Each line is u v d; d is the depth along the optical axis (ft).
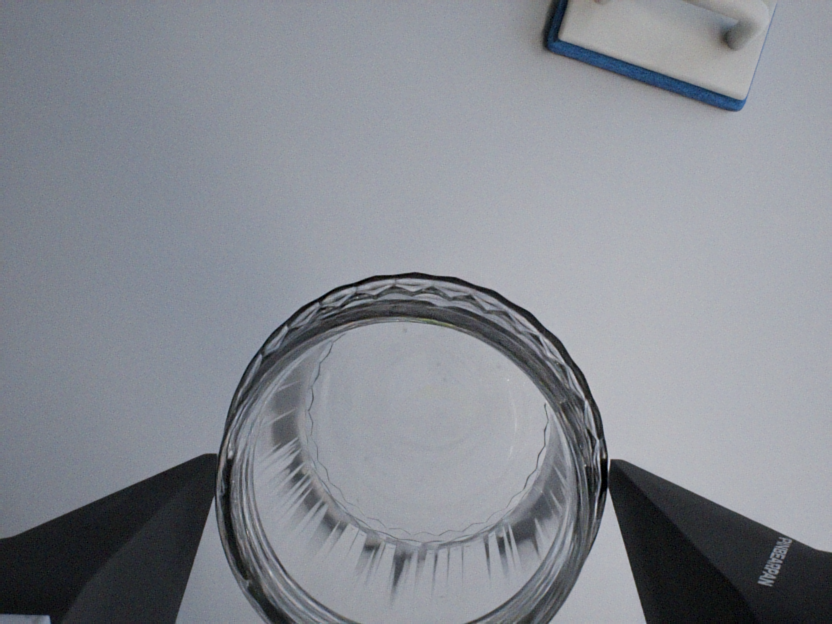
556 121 1.262
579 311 1.282
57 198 1.242
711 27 1.206
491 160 1.262
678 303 1.287
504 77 1.255
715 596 0.284
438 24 1.246
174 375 1.265
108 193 1.244
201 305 1.260
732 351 1.295
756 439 1.305
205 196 1.250
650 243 1.279
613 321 1.285
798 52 1.269
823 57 1.271
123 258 1.251
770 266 1.289
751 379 1.299
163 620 0.350
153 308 1.257
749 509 1.312
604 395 1.292
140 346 1.260
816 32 1.268
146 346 1.261
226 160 1.247
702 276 1.286
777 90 1.272
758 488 1.311
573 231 1.274
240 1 1.233
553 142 1.264
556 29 1.219
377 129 1.253
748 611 0.256
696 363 1.294
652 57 1.205
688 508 0.354
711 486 1.308
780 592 0.264
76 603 0.258
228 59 1.238
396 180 1.259
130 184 1.244
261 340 1.267
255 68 1.240
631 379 1.292
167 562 0.355
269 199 1.254
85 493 1.271
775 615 0.253
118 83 1.234
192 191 1.248
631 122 1.266
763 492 1.311
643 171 1.272
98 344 1.258
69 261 1.248
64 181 1.240
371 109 1.251
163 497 0.361
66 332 1.255
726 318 1.291
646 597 0.369
